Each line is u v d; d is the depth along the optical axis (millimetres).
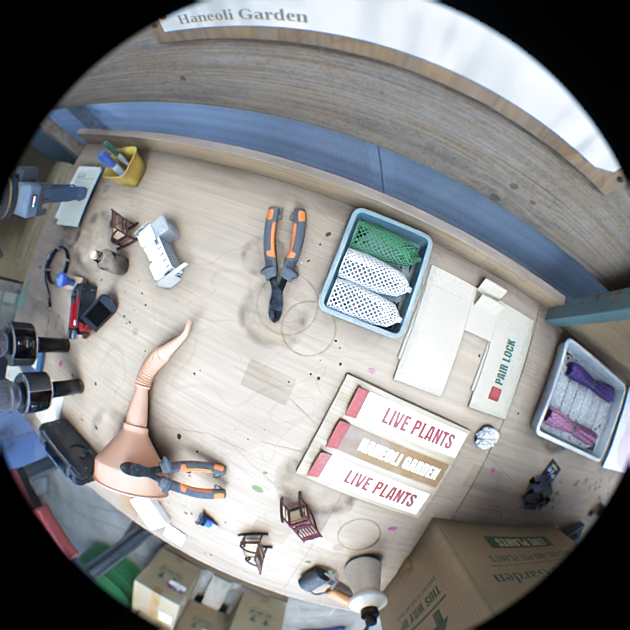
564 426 445
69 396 507
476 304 482
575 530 404
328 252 508
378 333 497
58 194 317
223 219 518
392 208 454
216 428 494
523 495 464
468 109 236
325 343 499
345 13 162
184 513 484
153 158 536
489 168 310
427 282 492
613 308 290
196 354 504
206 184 525
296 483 484
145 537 769
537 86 145
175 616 842
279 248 511
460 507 470
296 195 517
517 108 187
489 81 176
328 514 478
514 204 347
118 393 504
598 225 257
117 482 352
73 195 360
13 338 328
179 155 530
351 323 500
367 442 473
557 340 484
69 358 512
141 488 371
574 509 450
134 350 508
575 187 236
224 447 492
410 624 298
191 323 457
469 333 492
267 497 484
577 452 427
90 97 385
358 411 475
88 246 527
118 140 509
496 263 449
